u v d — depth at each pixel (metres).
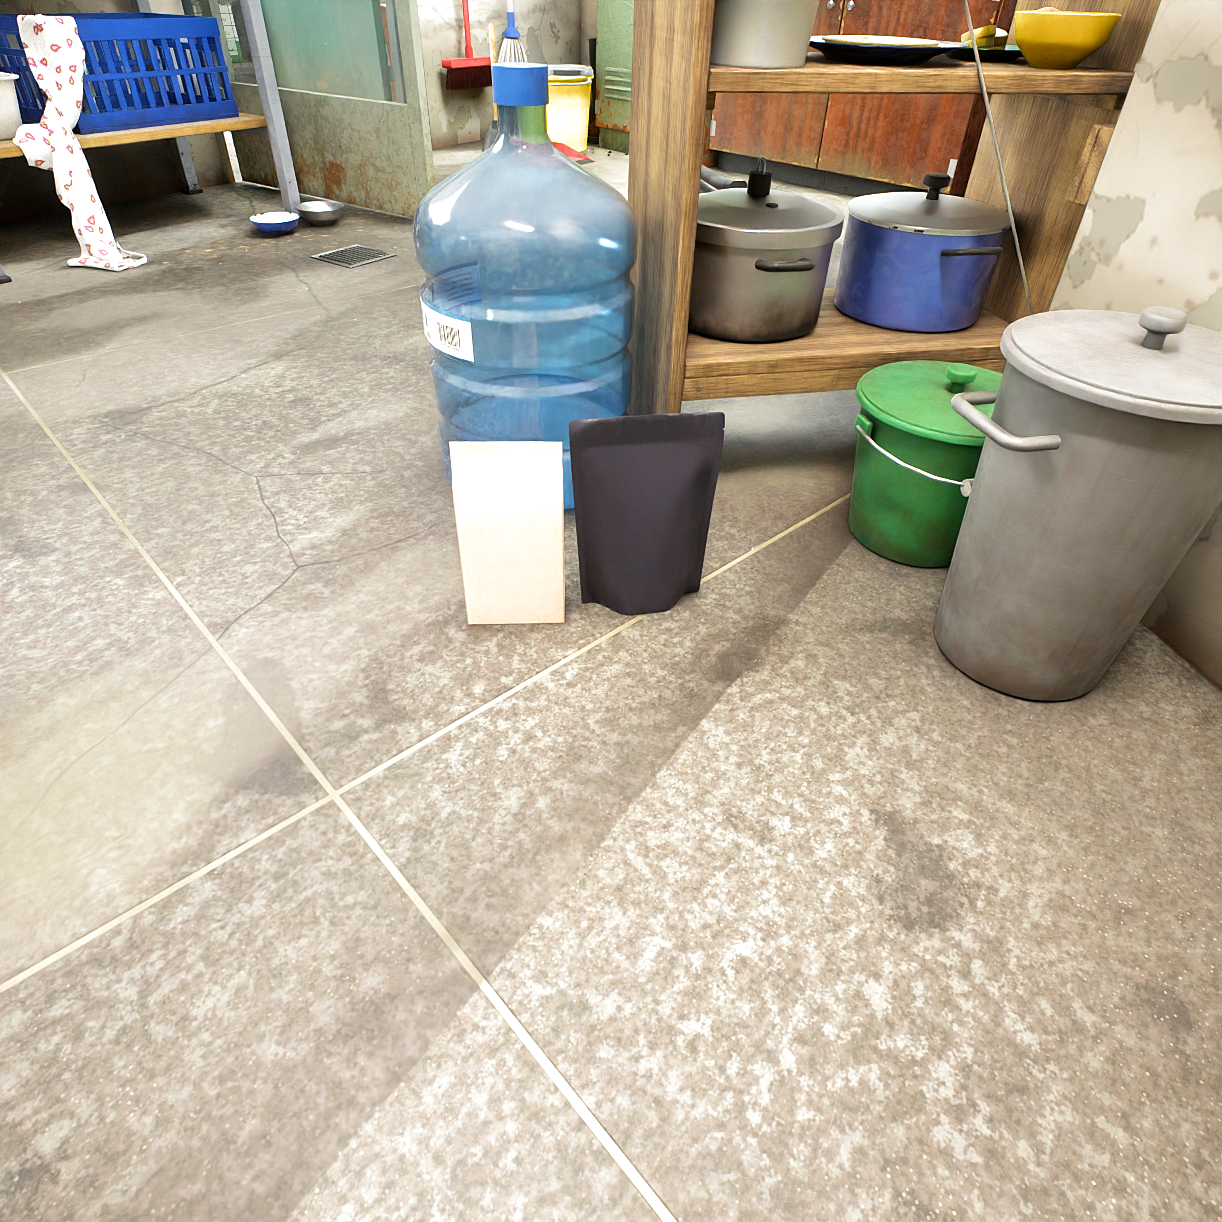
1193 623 0.844
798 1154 0.487
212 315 1.641
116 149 2.350
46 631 0.853
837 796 0.704
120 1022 0.539
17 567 0.942
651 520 0.835
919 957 0.589
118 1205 0.459
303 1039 0.533
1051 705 0.800
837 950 0.591
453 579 0.943
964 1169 0.483
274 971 0.569
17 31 1.807
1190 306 0.807
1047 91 0.860
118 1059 0.521
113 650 0.831
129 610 0.884
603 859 0.648
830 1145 0.492
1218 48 0.751
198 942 0.584
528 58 3.515
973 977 0.578
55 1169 0.472
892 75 0.819
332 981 0.564
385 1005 0.552
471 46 3.160
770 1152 0.488
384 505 1.071
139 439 1.203
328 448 1.195
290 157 2.209
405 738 0.745
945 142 2.388
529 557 0.825
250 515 1.043
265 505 1.064
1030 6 1.015
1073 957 0.591
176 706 0.770
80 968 0.567
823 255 0.987
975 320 1.094
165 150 2.458
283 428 1.243
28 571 0.936
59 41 1.762
